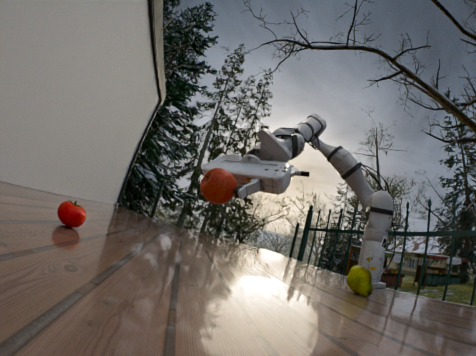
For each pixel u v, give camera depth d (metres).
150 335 0.108
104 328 0.092
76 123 0.556
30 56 0.241
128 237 0.415
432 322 0.185
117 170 1.109
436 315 0.215
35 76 0.287
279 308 0.244
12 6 0.117
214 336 0.136
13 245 0.110
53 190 0.519
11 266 0.084
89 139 0.685
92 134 0.696
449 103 2.377
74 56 0.398
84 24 0.362
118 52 0.623
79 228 0.300
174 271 0.293
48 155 0.451
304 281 0.487
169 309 0.161
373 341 0.150
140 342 0.095
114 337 0.088
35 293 0.080
